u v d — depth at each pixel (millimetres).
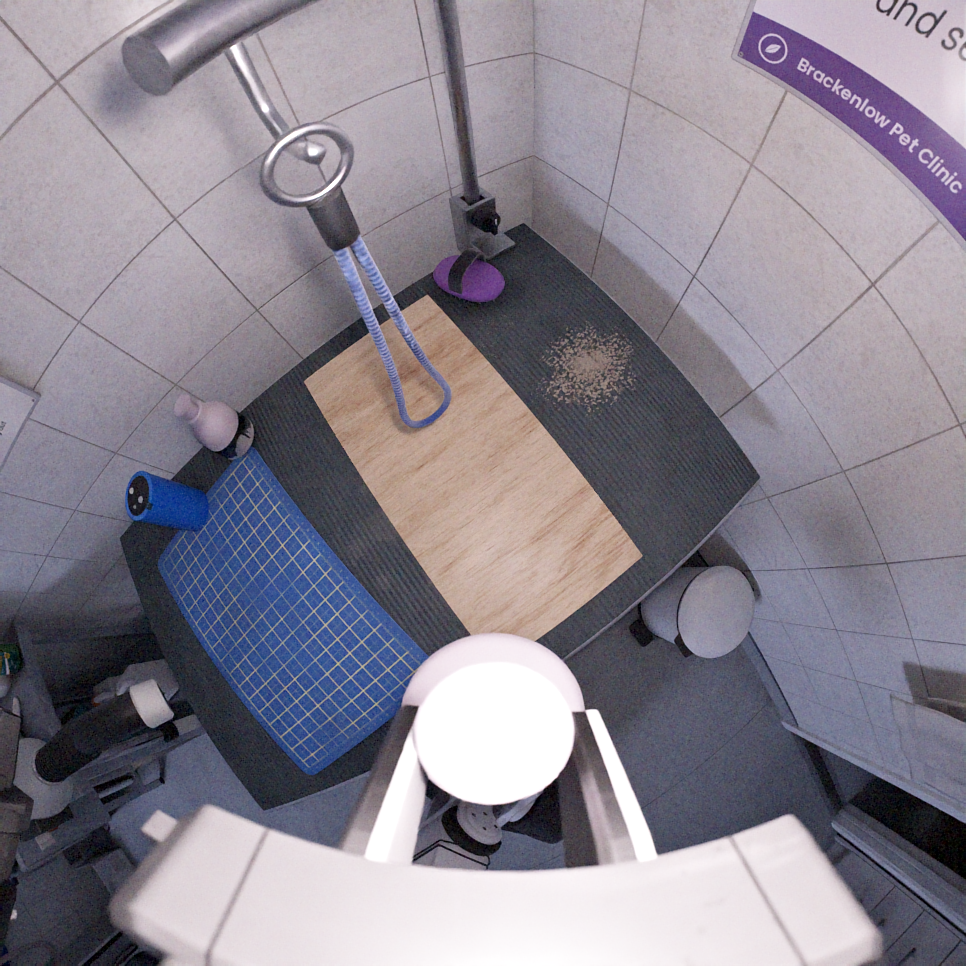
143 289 386
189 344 531
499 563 513
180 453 713
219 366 621
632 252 617
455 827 560
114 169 217
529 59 386
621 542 504
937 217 119
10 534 410
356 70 303
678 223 472
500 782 66
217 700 499
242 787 1173
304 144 94
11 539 417
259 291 553
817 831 822
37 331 276
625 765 1105
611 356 561
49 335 298
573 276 597
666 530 502
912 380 245
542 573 505
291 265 554
